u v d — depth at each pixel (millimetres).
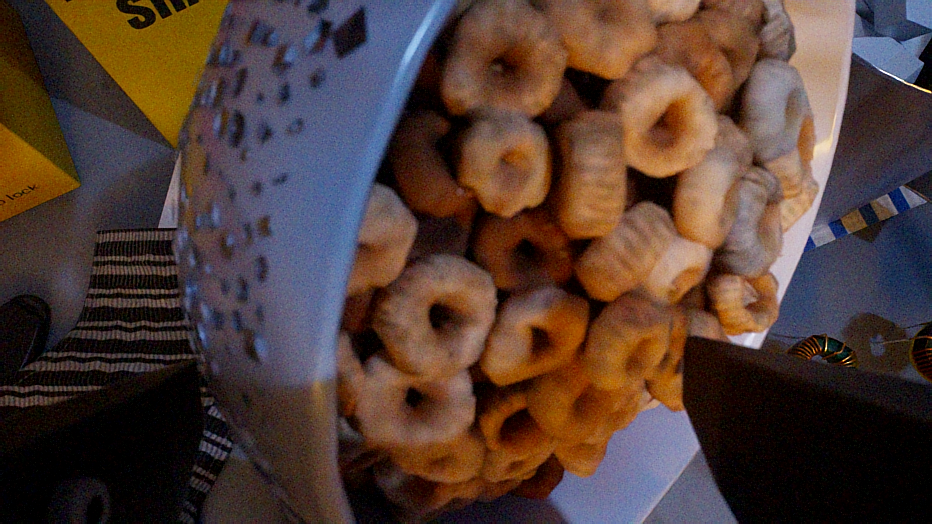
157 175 420
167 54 349
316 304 70
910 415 65
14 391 379
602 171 81
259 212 77
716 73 95
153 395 90
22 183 390
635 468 156
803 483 81
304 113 73
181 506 97
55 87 434
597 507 150
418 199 84
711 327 115
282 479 86
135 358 388
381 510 128
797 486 82
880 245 408
